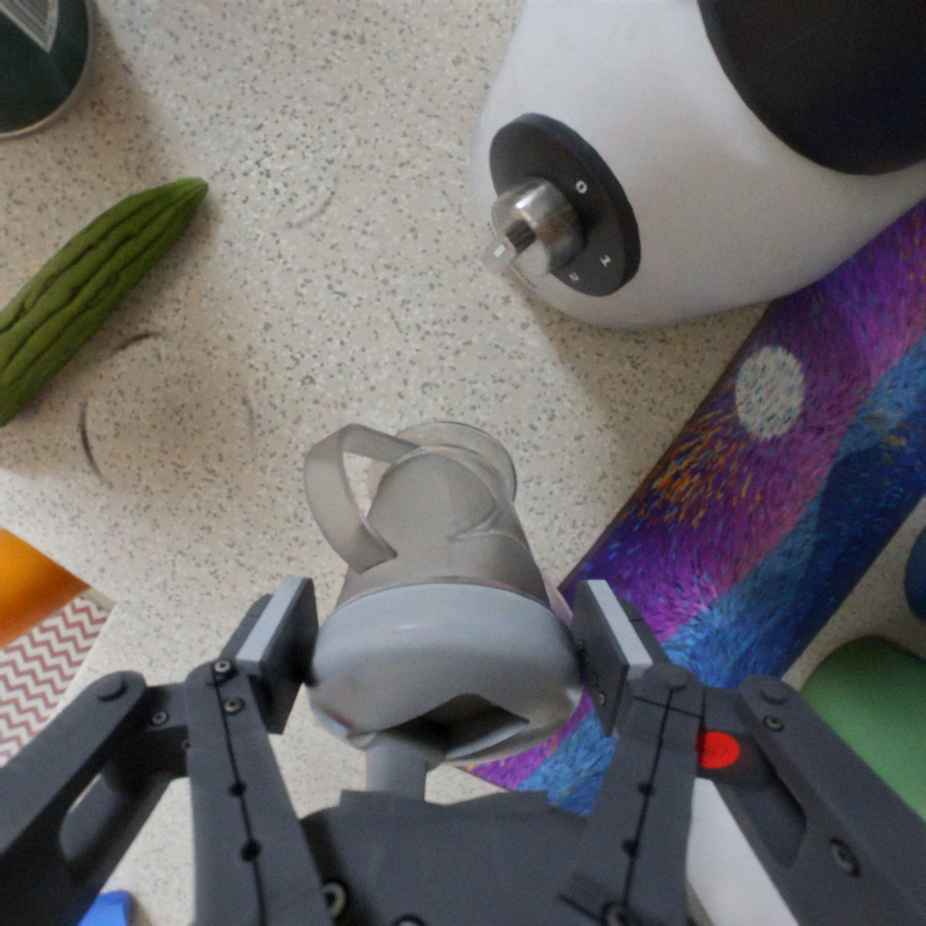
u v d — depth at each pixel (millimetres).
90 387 223
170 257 218
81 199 206
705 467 272
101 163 204
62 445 226
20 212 203
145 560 242
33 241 206
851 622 318
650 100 103
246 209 219
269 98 210
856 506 296
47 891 53
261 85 208
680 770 56
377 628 95
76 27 185
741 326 263
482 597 101
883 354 278
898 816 53
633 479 270
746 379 266
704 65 93
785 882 61
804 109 87
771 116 93
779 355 267
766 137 97
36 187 202
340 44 209
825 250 122
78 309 187
